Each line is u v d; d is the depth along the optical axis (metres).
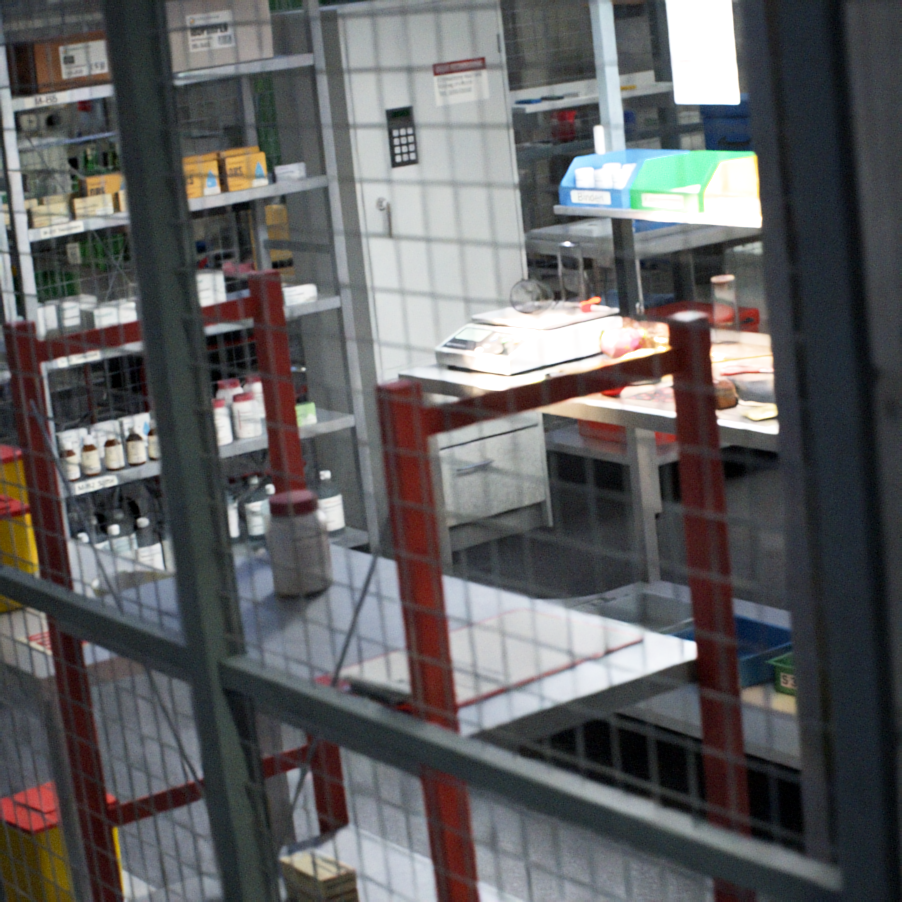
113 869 2.952
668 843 1.942
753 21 2.173
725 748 2.673
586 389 2.500
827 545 1.689
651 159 5.551
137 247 2.457
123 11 2.374
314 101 6.825
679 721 5.058
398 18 6.995
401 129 7.040
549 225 11.711
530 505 7.570
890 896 1.720
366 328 7.109
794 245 2.217
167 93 2.386
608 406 4.985
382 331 7.108
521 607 2.938
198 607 2.523
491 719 2.534
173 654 2.623
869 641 1.675
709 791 2.705
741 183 5.372
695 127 1.738
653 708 5.145
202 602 2.519
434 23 7.075
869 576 1.662
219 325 2.402
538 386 2.461
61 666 3.175
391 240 7.085
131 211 2.451
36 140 12.187
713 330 5.738
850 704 1.706
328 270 7.213
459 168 7.201
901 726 1.637
